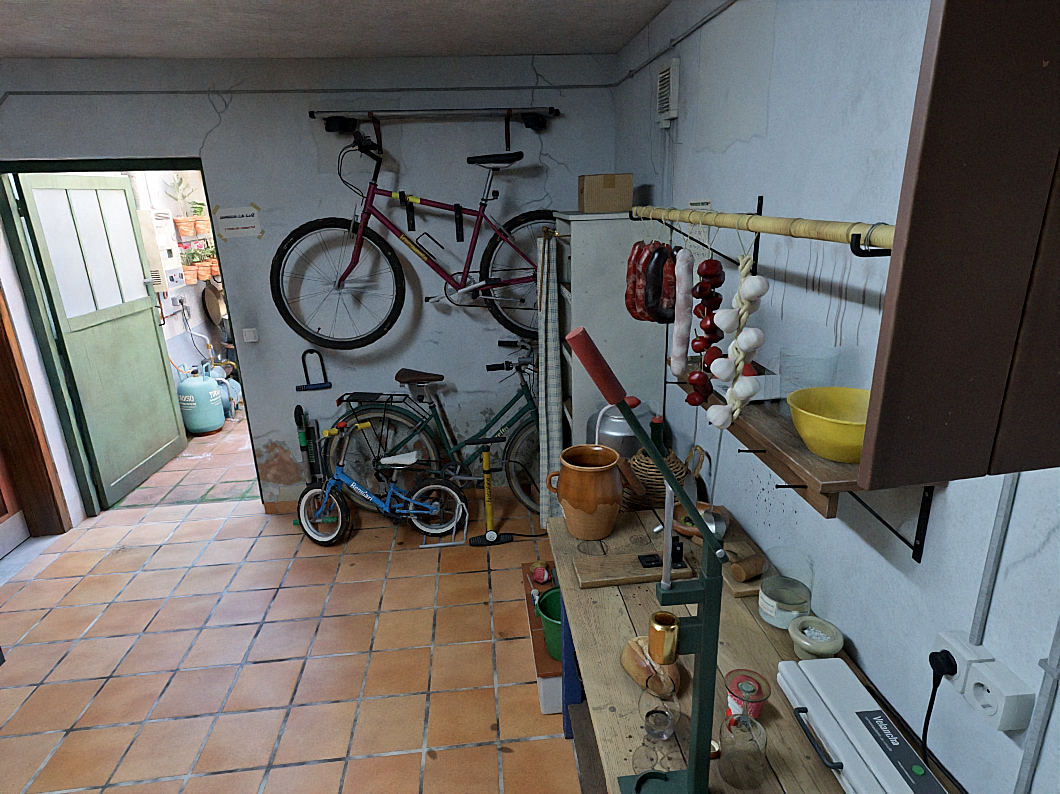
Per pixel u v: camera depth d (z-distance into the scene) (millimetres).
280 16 2401
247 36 2683
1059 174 392
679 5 2288
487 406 3752
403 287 3151
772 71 1636
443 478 3424
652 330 2603
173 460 4665
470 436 3801
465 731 2238
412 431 3476
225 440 5017
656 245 1651
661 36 2506
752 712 1212
